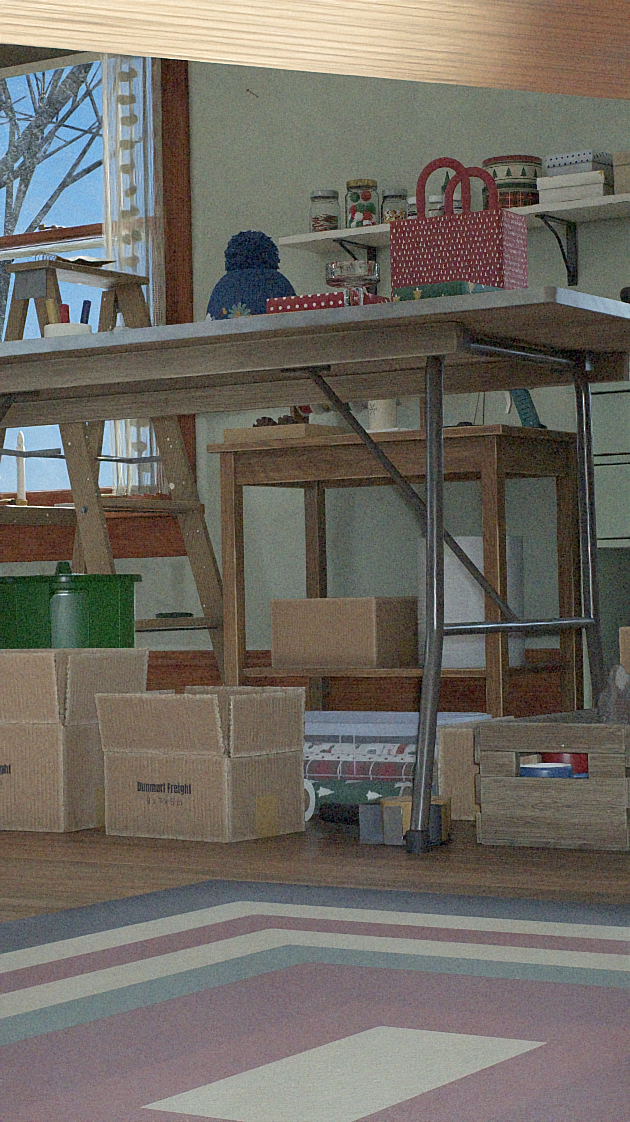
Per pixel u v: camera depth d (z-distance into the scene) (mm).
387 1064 1645
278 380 3830
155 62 6001
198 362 3266
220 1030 1788
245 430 5334
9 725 3427
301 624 5319
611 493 4820
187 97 5957
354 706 5660
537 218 5262
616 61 272
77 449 5480
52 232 6265
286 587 5795
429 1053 1681
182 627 5976
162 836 3266
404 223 3695
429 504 3085
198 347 3266
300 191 5773
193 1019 1837
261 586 5838
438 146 5551
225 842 3193
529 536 5413
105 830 3336
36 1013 1878
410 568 5593
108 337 3229
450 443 5018
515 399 5198
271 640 5369
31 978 2053
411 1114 1486
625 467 4803
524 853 2985
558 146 5371
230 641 5330
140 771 3292
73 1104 1537
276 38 257
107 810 3333
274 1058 1675
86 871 2892
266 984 1994
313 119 5751
